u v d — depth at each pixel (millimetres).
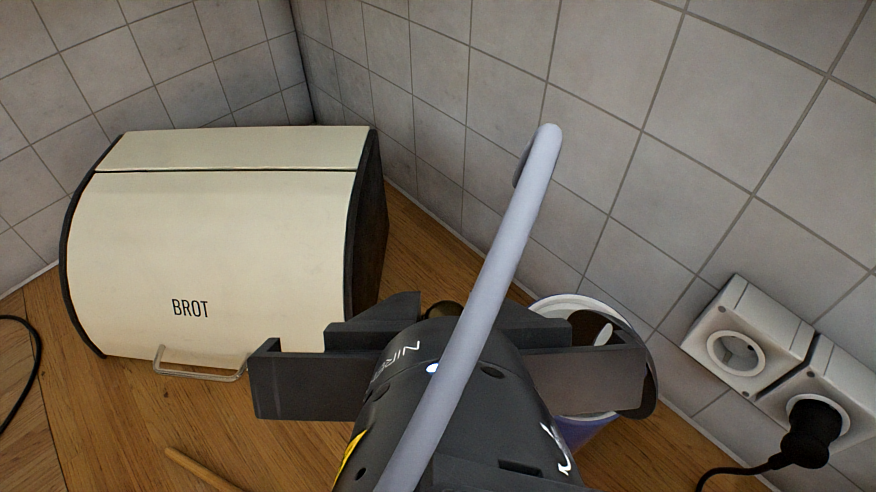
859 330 262
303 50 706
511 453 70
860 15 177
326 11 580
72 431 419
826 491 350
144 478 397
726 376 339
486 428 77
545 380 151
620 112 333
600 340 409
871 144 205
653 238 376
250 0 595
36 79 436
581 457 441
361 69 597
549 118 394
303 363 146
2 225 488
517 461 68
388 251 625
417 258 618
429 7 426
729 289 314
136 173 460
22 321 502
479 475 60
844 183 228
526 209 54
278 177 458
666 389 471
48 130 480
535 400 101
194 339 447
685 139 302
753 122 256
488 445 71
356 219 432
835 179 232
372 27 520
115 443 418
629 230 394
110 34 478
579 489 64
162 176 457
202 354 461
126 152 482
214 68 619
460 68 446
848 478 322
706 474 394
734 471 344
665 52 277
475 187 547
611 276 445
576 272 486
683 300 386
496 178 504
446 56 451
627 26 287
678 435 455
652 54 286
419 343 125
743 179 283
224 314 431
